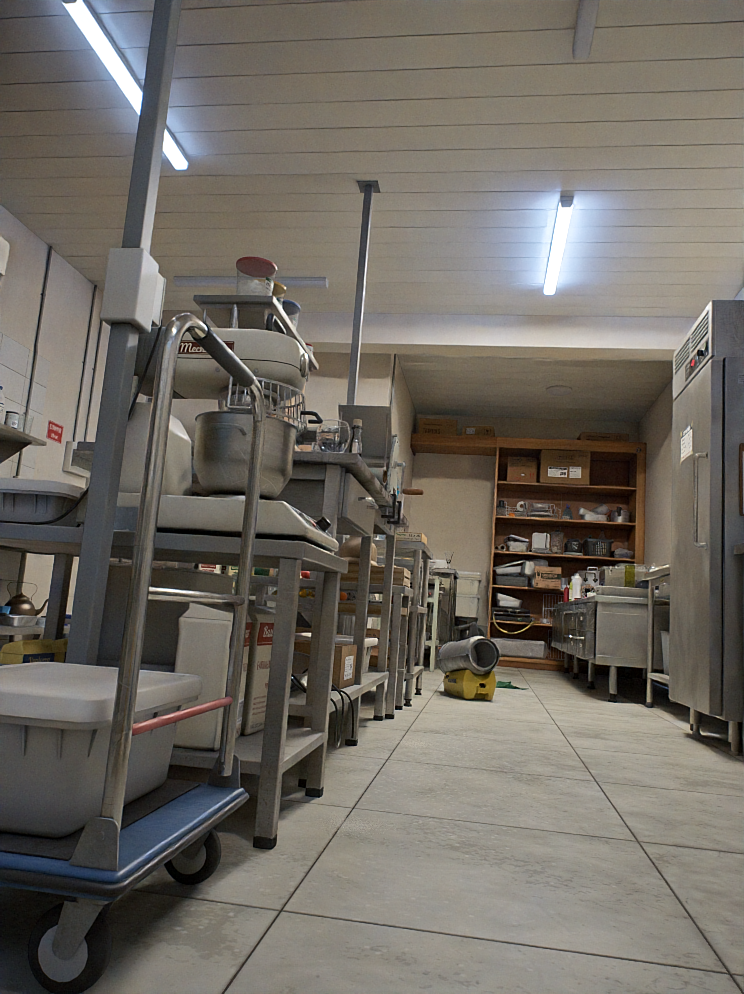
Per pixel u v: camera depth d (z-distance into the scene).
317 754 1.909
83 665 1.343
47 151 4.267
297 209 4.685
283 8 3.118
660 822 1.904
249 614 1.808
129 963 0.968
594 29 3.104
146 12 3.195
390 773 2.244
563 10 3.020
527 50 3.245
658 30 3.084
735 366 3.318
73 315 5.800
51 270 5.488
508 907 1.257
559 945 1.122
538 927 1.183
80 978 0.870
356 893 1.268
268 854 1.432
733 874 1.526
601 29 3.101
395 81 3.494
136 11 3.199
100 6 3.181
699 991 1.011
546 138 3.821
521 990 0.976
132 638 0.917
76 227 5.134
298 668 2.423
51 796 0.949
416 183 4.305
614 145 3.835
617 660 5.023
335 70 3.453
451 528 8.928
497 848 1.580
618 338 5.884
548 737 3.216
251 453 1.367
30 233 5.222
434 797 1.987
